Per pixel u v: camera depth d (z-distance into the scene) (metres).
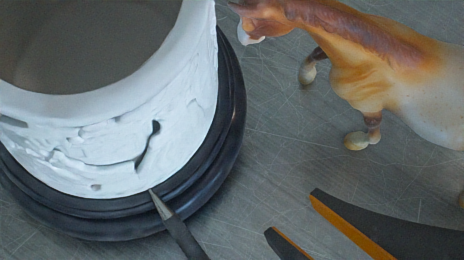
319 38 0.506
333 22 0.485
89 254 0.602
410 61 0.501
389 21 0.513
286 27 0.501
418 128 0.521
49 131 0.453
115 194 0.556
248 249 0.602
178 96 0.469
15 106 0.437
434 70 0.504
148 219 0.572
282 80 0.634
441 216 0.608
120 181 0.529
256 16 0.489
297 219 0.608
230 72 0.580
